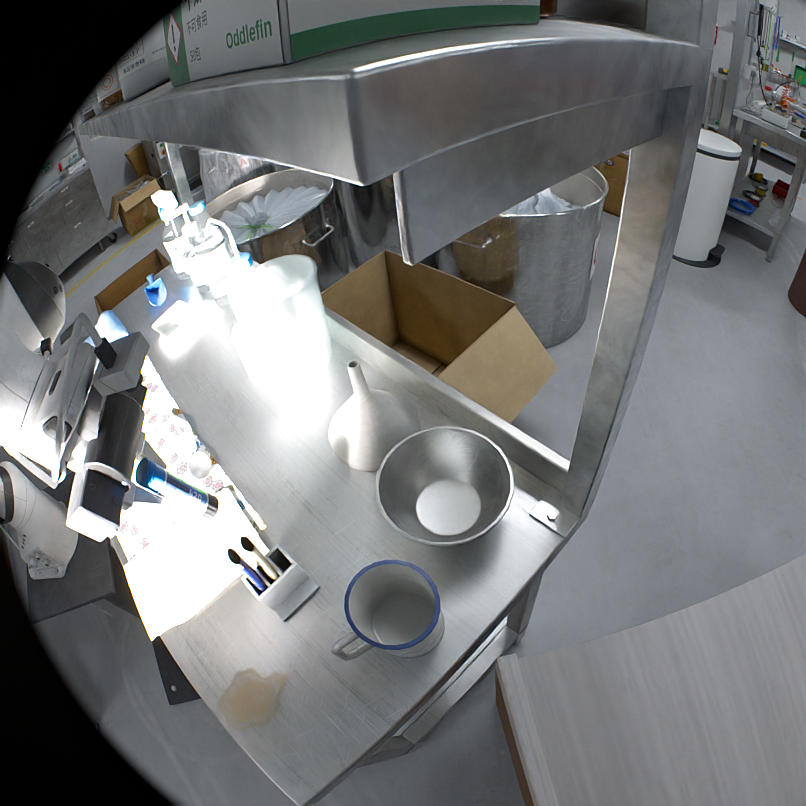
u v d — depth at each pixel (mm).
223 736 903
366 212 1875
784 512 1393
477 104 87
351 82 62
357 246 2072
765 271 2304
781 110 1811
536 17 123
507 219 1380
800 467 1504
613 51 110
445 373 1189
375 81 64
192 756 828
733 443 1578
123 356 217
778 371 1810
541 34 95
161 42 185
